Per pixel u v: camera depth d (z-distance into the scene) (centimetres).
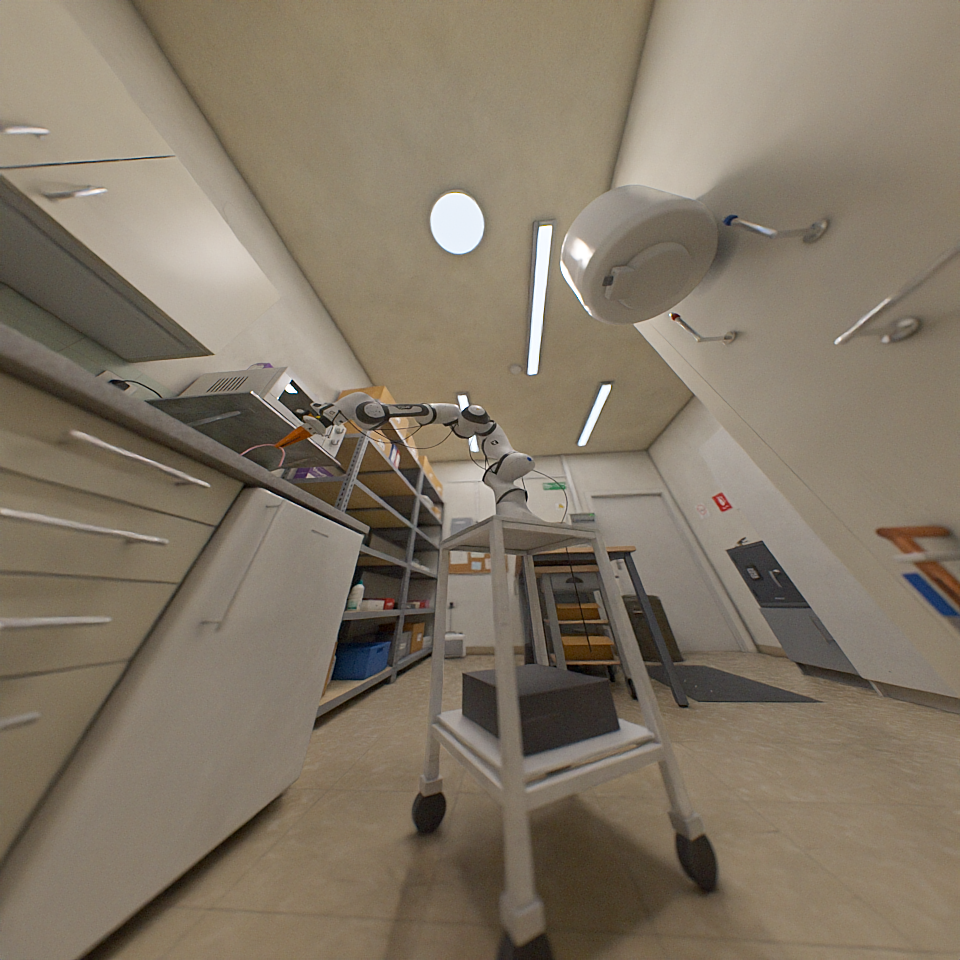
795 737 93.3
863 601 132.6
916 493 48.8
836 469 60.0
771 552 176.5
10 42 53.9
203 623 50.8
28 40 56.2
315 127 128.1
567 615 163.7
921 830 55.1
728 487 205.2
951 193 42.4
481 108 124.0
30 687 34.6
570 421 337.6
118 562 43.5
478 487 387.6
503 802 41.4
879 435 52.8
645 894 44.0
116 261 66.7
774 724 103.4
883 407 51.9
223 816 51.4
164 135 107.7
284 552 71.1
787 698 129.4
